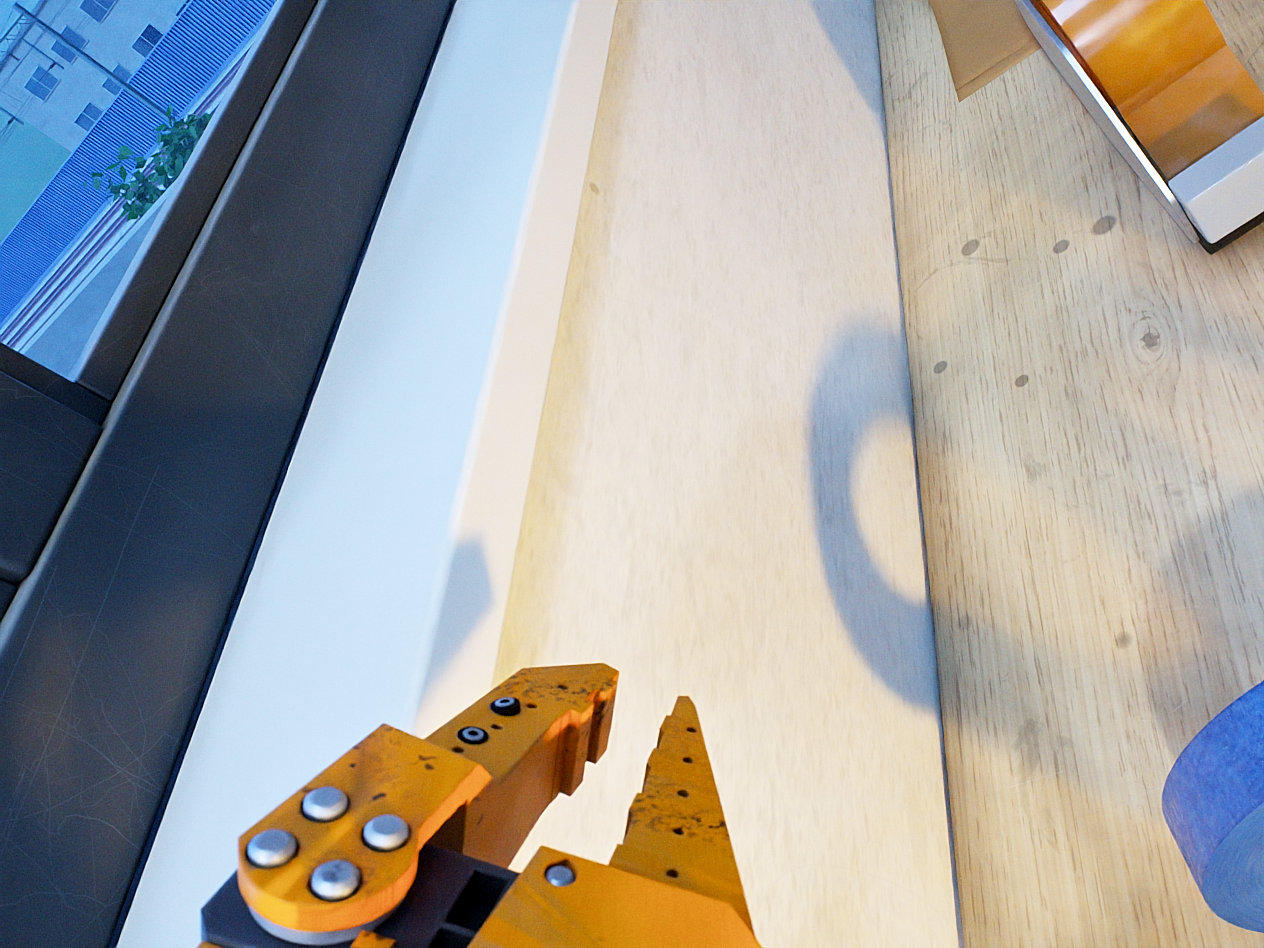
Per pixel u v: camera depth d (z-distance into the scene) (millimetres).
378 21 540
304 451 392
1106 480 470
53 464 338
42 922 285
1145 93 473
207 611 353
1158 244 516
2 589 319
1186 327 481
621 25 493
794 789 372
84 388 363
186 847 294
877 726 430
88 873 297
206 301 398
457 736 176
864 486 504
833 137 654
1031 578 472
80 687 314
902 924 391
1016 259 579
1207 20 452
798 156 598
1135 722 408
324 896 128
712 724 351
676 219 462
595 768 304
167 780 323
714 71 554
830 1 756
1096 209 556
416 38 559
